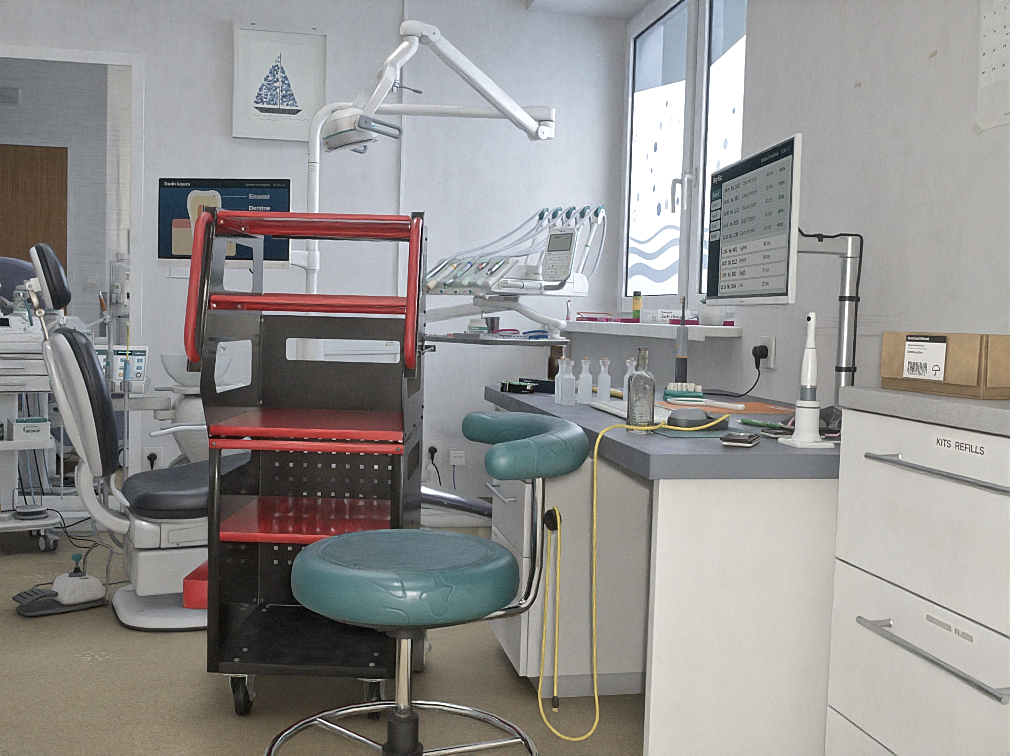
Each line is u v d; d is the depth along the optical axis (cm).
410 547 163.5
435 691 252.6
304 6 435.1
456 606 144.4
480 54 451.3
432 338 329.1
